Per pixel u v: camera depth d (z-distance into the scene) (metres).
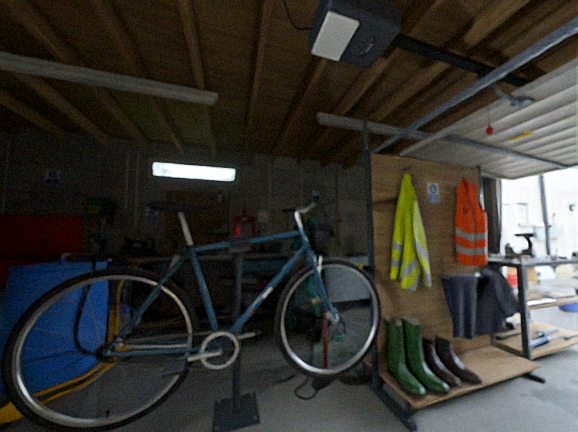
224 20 1.372
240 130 2.733
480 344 1.815
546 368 1.719
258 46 1.400
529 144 1.943
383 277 1.559
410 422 1.194
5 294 1.391
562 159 2.238
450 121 2.428
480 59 1.696
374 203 1.581
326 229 2.557
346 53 1.012
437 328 1.682
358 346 2.113
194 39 1.377
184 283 2.969
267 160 3.461
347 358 1.901
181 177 3.055
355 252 3.758
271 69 1.768
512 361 1.599
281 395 1.456
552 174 6.244
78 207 2.667
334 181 3.815
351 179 3.927
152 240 2.661
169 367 0.862
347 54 1.017
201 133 2.797
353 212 3.893
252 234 3.112
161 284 0.957
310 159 3.703
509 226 5.469
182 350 0.964
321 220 3.584
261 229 3.351
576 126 1.631
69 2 1.258
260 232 3.343
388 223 1.607
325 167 3.778
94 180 2.735
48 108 2.240
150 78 1.837
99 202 2.438
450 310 1.671
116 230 2.771
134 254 2.522
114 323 1.828
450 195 1.829
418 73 1.786
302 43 1.538
